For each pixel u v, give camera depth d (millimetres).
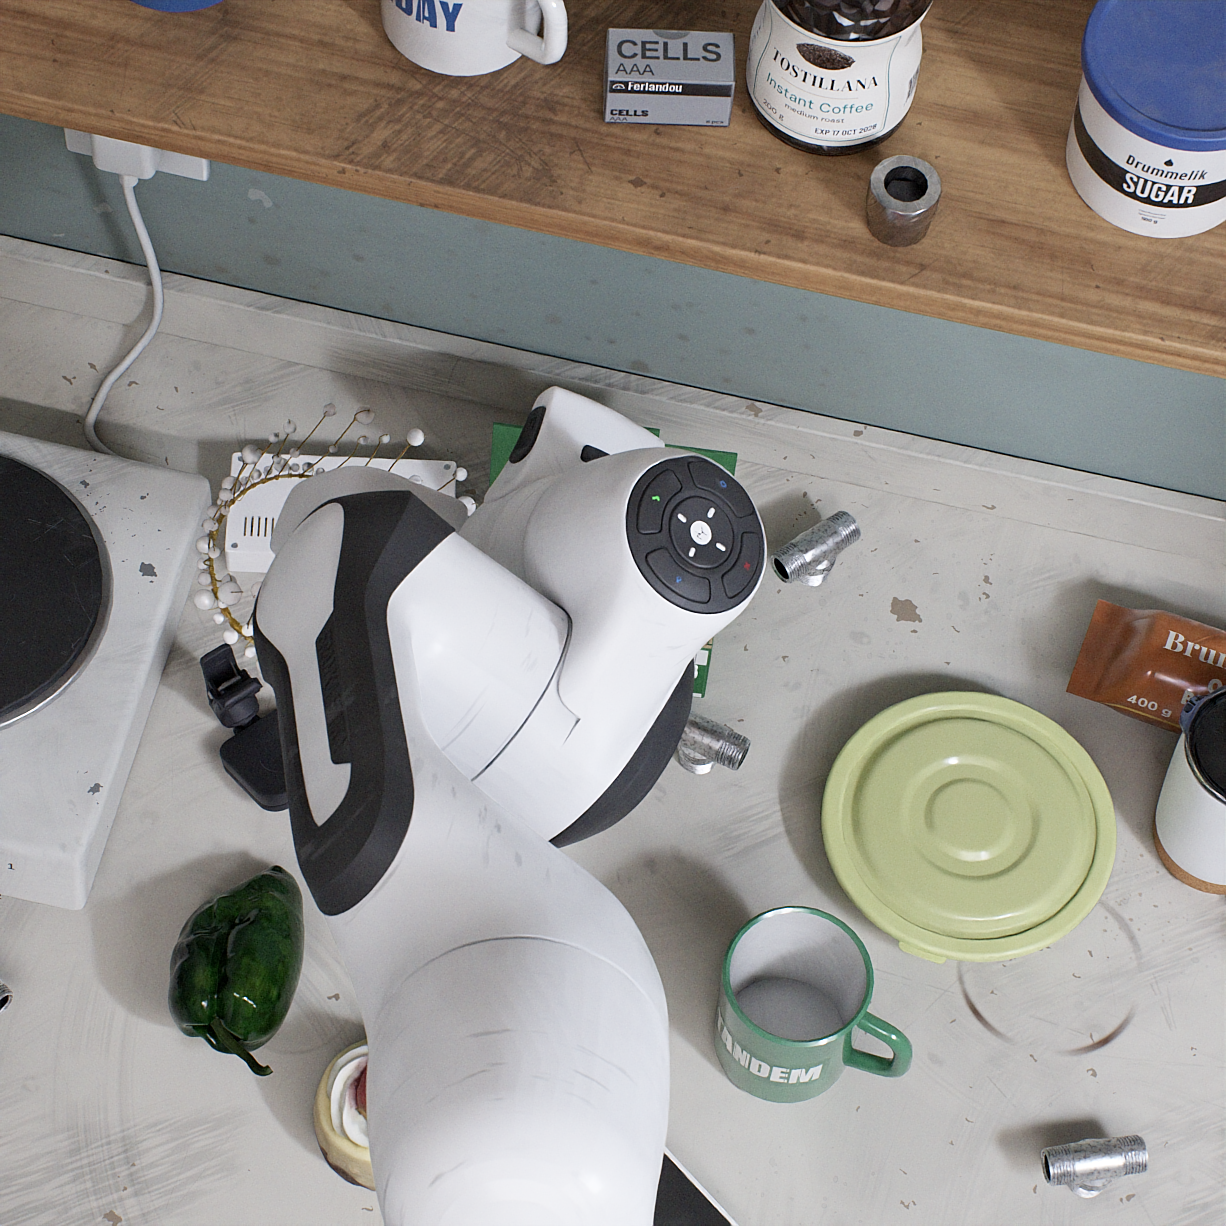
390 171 1634
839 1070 1919
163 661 2018
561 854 1315
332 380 2143
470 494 2110
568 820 1474
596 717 1462
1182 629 2019
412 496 1466
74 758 1946
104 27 1663
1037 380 2019
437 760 1332
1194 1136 1939
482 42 1637
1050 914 1965
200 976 1884
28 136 2030
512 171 1638
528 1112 1173
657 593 1450
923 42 1688
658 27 1683
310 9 1676
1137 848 2022
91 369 2137
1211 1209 1919
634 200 1634
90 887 1953
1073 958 1986
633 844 2004
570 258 2015
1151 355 1623
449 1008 1219
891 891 1962
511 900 1268
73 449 2042
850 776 1999
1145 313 1620
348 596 1412
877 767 1995
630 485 1457
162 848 1986
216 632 2054
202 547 1778
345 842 1302
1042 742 2017
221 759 2001
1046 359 1999
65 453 2040
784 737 2043
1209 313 1622
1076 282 1626
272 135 1639
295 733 1384
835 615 2084
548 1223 1171
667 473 1463
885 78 1610
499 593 1463
